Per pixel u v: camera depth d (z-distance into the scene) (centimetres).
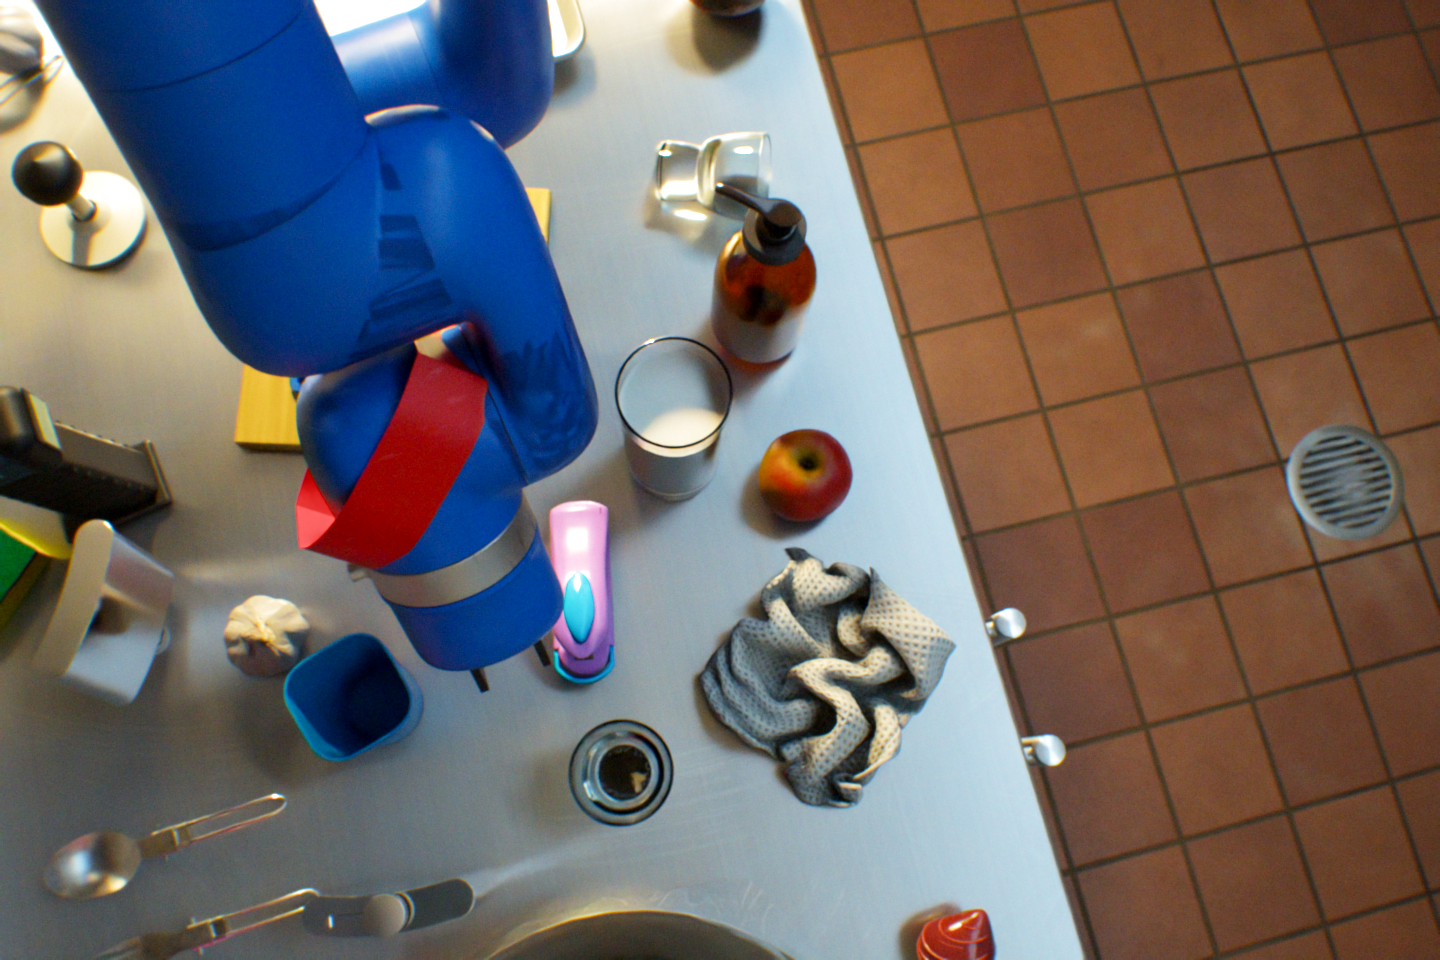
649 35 95.0
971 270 189.0
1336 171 195.4
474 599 55.9
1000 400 184.6
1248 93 197.7
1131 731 174.7
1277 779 174.1
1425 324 190.4
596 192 92.0
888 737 79.9
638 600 85.4
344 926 70.7
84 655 72.6
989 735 84.5
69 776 81.2
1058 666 176.2
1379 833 173.1
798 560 84.6
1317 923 170.0
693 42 95.0
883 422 89.0
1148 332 188.0
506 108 62.1
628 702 83.9
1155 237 191.5
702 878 81.6
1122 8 200.1
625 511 86.8
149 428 86.6
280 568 84.8
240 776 81.7
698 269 91.0
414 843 81.3
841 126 193.3
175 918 79.6
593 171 92.3
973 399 184.5
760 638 81.6
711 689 82.4
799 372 89.6
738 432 88.4
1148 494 182.4
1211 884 170.6
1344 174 195.4
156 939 78.2
